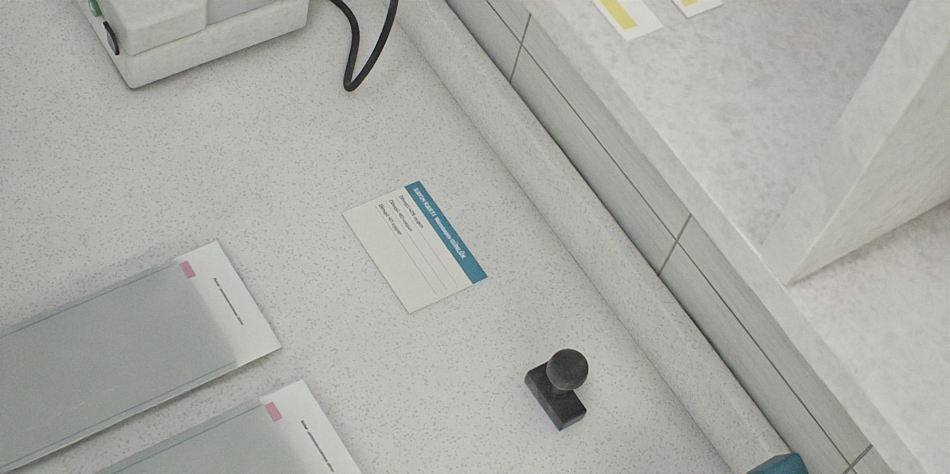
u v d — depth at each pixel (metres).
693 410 1.035
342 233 1.078
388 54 1.180
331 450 0.965
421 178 1.118
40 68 1.115
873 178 0.479
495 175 1.131
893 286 0.538
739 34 0.595
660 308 1.019
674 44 0.586
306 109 1.136
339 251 1.069
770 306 0.540
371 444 0.989
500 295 1.072
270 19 1.132
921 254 0.548
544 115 1.091
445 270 1.074
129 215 1.056
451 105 1.162
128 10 1.052
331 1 1.198
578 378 0.978
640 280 1.029
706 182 0.549
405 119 1.147
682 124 0.563
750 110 0.573
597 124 1.031
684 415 1.043
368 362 1.023
